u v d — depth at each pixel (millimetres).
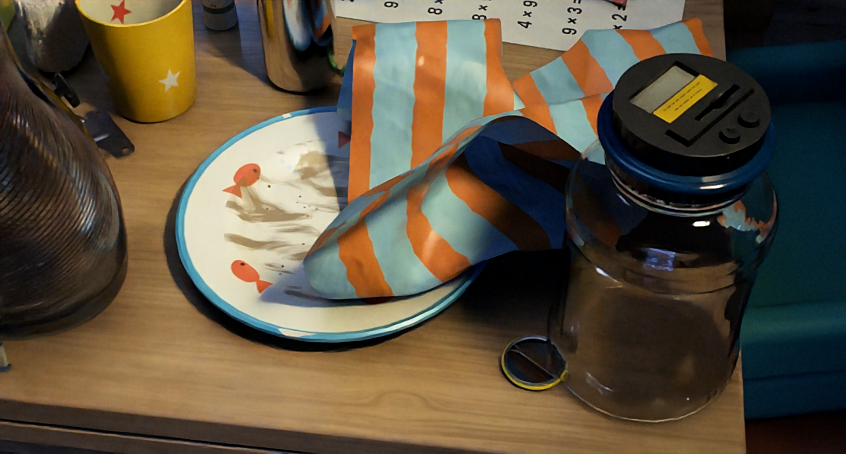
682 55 607
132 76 816
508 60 905
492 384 710
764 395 977
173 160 831
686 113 579
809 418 1025
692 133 565
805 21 2145
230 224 774
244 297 730
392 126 779
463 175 738
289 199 799
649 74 597
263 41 856
